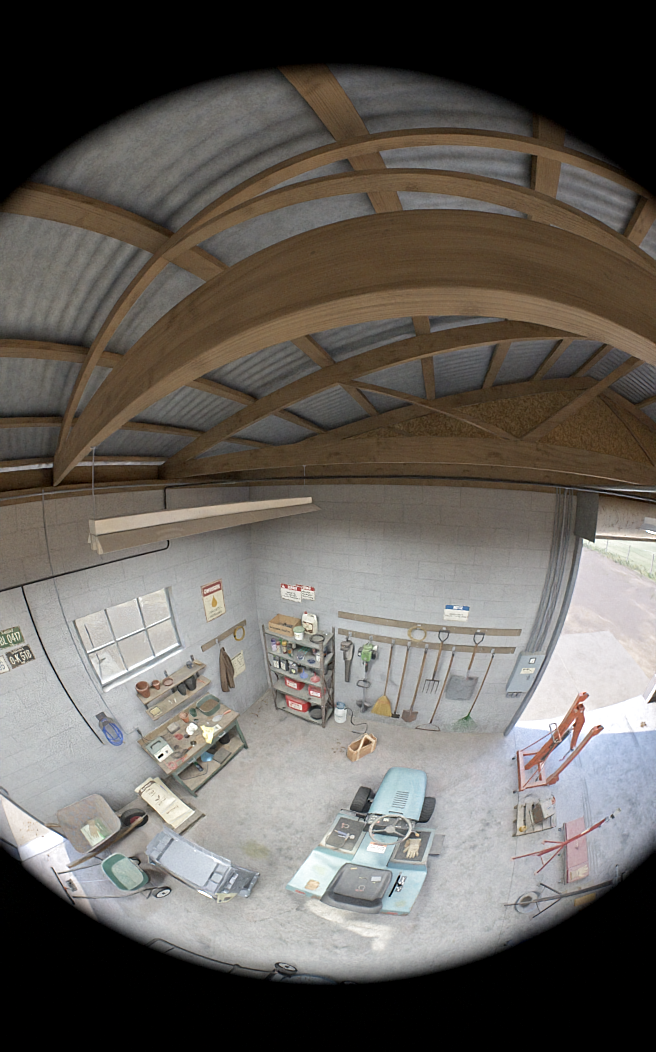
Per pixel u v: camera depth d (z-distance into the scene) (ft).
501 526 7.250
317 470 9.271
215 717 7.280
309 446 4.899
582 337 2.121
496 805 3.434
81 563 4.415
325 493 9.691
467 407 7.634
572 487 2.882
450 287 0.339
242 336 0.582
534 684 6.632
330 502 9.658
